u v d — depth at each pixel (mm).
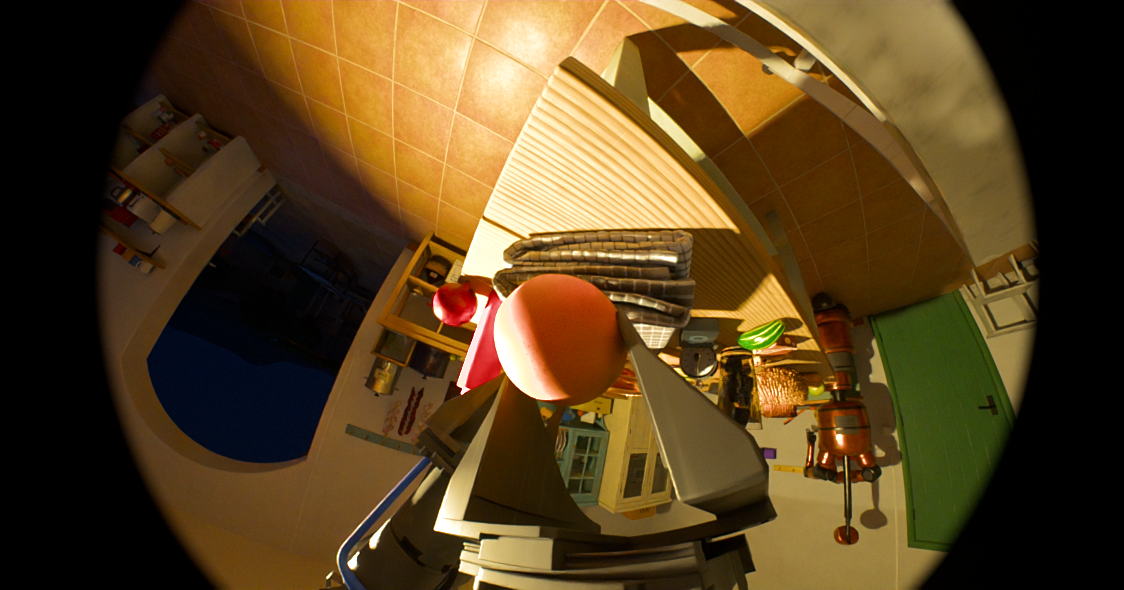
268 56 557
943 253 648
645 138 121
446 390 1818
